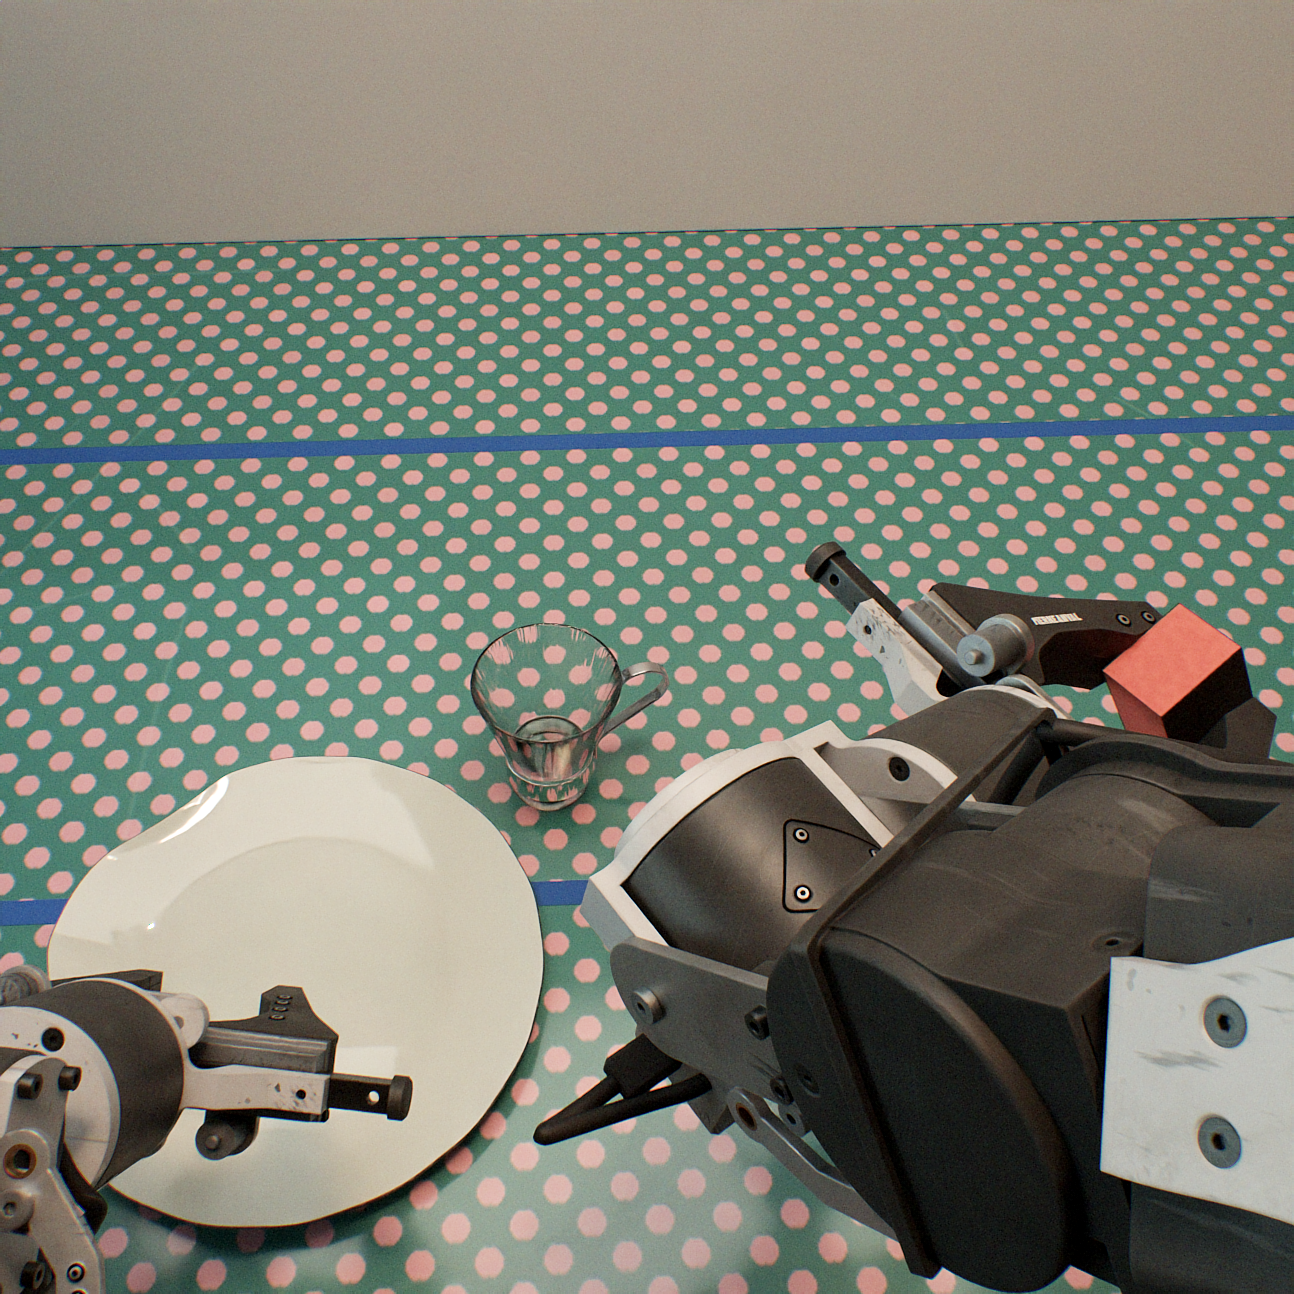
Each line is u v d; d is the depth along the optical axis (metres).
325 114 0.849
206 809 0.642
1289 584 0.743
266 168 0.877
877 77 0.845
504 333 0.866
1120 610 0.429
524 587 0.741
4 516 0.772
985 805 0.290
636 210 0.914
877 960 0.208
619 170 0.889
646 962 0.284
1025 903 0.212
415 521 0.770
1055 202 0.922
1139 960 0.182
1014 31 0.825
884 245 0.920
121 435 0.811
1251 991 0.166
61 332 0.866
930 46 0.830
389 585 0.742
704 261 0.910
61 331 0.866
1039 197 0.919
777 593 0.739
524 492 0.783
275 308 0.880
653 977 0.285
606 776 0.669
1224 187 0.918
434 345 0.859
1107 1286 0.531
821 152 0.885
